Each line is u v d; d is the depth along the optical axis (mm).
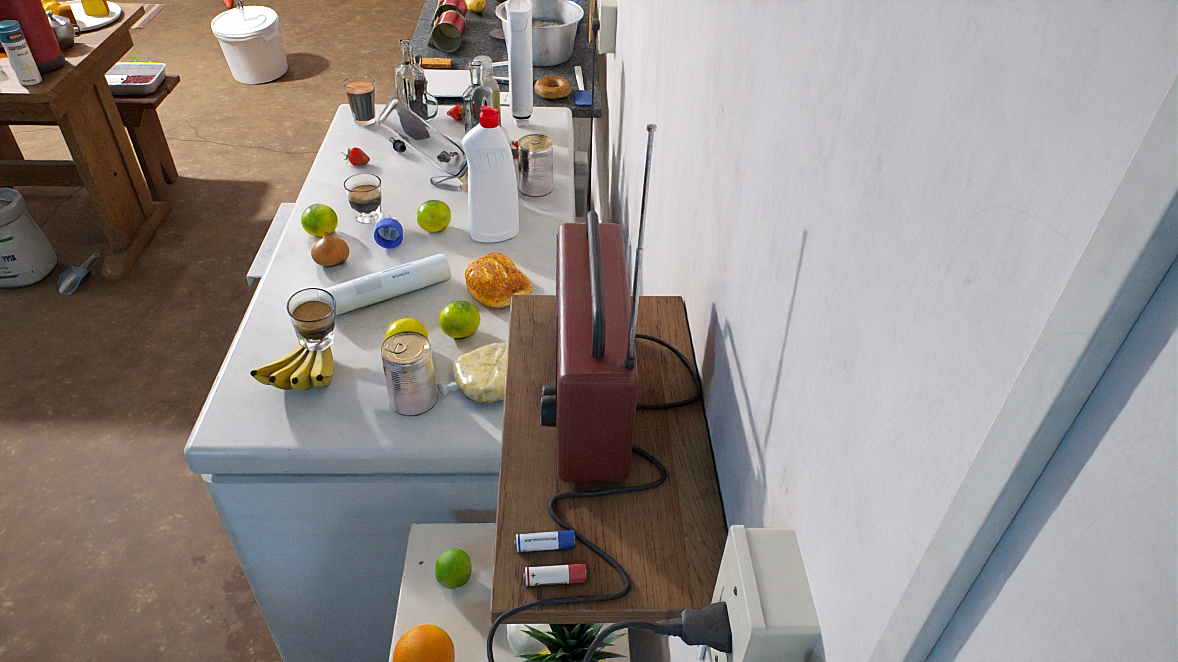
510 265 1465
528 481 729
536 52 2382
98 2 2754
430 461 1205
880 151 377
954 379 306
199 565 2081
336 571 1388
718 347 743
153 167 3295
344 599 1446
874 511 382
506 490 721
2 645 1906
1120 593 216
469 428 1231
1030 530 257
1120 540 217
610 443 686
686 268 924
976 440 290
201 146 3718
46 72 2446
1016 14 266
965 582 289
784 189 533
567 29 2365
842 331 425
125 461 2328
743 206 648
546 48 2375
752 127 620
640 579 657
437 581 1123
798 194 503
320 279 1497
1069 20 239
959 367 303
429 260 1467
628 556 673
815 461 468
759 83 599
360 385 1293
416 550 1159
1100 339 213
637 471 742
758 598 468
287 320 1407
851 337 412
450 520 1302
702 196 827
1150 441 206
